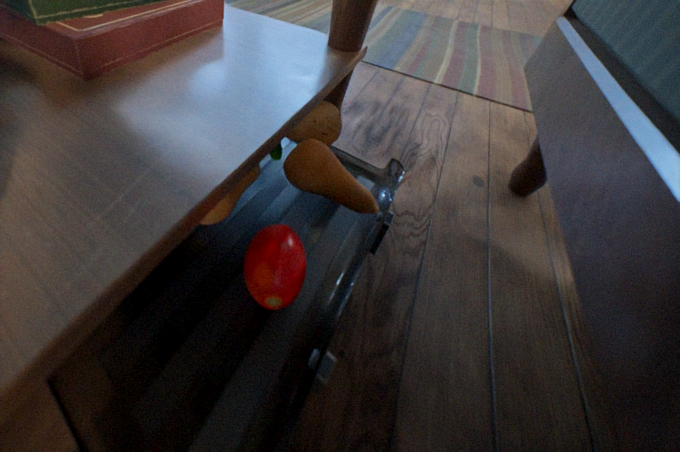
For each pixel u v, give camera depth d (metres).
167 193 0.212
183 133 0.268
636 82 0.253
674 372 0.127
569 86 0.305
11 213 0.191
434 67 0.895
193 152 0.248
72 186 0.211
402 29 1.184
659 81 0.207
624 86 0.245
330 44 0.460
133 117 0.282
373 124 0.637
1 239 0.176
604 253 0.181
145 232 0.185
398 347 0.310
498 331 0.330
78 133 0.258
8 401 0.129
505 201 0.482
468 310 0.344
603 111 0.237
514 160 0.568
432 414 0.273
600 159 0.216
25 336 0.140
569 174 0.242
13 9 0.362
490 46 1.083
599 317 0.168
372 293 0.351
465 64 0.930
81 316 0.148
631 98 0.228
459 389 0.288
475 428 0.269
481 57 0.988
